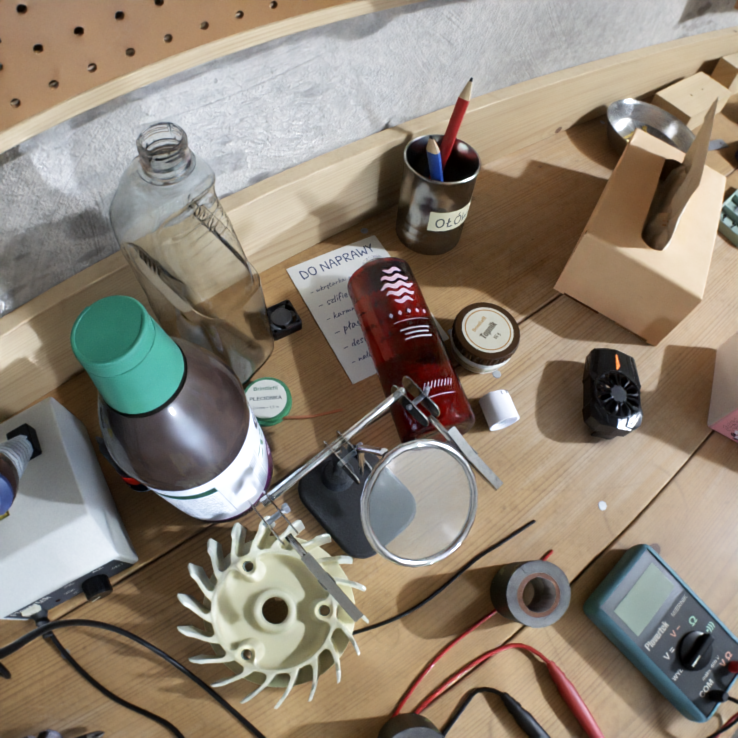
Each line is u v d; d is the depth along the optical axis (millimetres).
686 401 456
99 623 276
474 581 373
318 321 480
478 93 520
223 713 316
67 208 333
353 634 349
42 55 221
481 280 514
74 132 292
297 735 312
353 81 409
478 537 390
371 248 527
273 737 310
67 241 355
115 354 194
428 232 494
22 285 354
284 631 323
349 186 485
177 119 337
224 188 420
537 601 348
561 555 384
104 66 250
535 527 395
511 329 444
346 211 514
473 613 361
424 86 464
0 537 300
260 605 328
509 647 345
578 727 316
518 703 319
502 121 549
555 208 574
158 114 324
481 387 455
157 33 255
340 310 487
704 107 658
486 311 452
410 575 374
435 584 371
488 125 540
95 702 310
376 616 358
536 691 331
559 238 550
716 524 396
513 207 570
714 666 312
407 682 334
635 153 500
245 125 380
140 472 254
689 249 433
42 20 206
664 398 457
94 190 337
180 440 243
